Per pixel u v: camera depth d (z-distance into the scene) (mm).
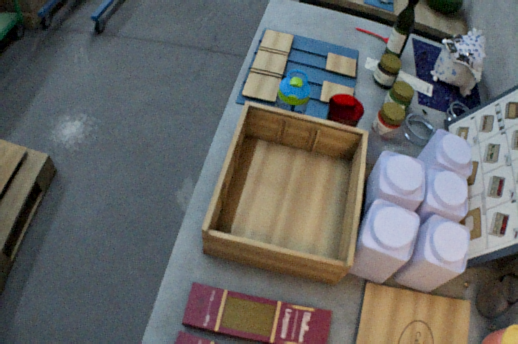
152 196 1840
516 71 970
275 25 1237
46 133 1987
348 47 1209
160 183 1880
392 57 1075
